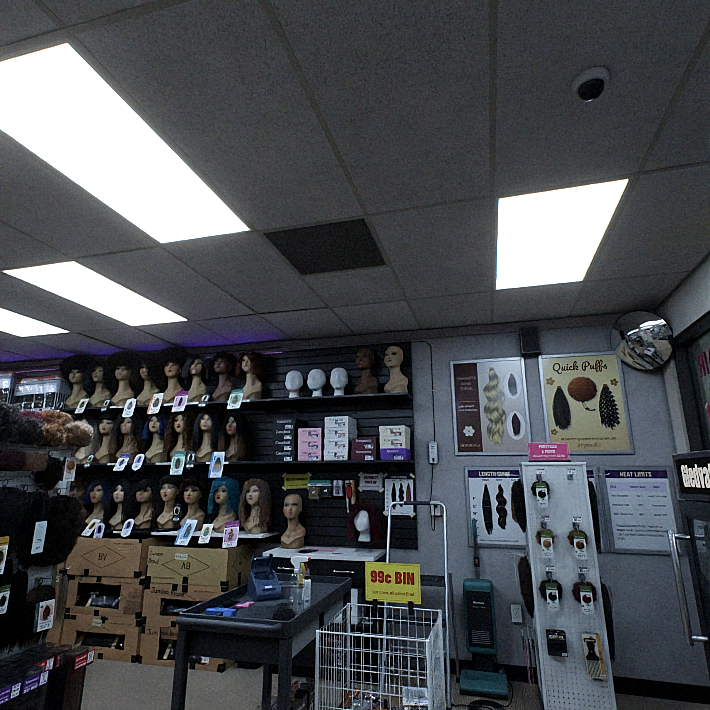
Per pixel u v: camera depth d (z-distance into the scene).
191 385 4.800
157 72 1.567
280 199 2.268
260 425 4.486
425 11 1.361
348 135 1.846
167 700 3.170
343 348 4.446
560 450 3.141
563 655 2.663
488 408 3.972
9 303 3.628
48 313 3.844
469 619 3.464
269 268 3.015
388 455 3.806
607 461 3.646
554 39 1.448
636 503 3.524
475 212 2.379
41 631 2.797
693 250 2.785
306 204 2.309
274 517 4.232
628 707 3.090
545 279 3.182
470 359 4.118
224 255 2.839
